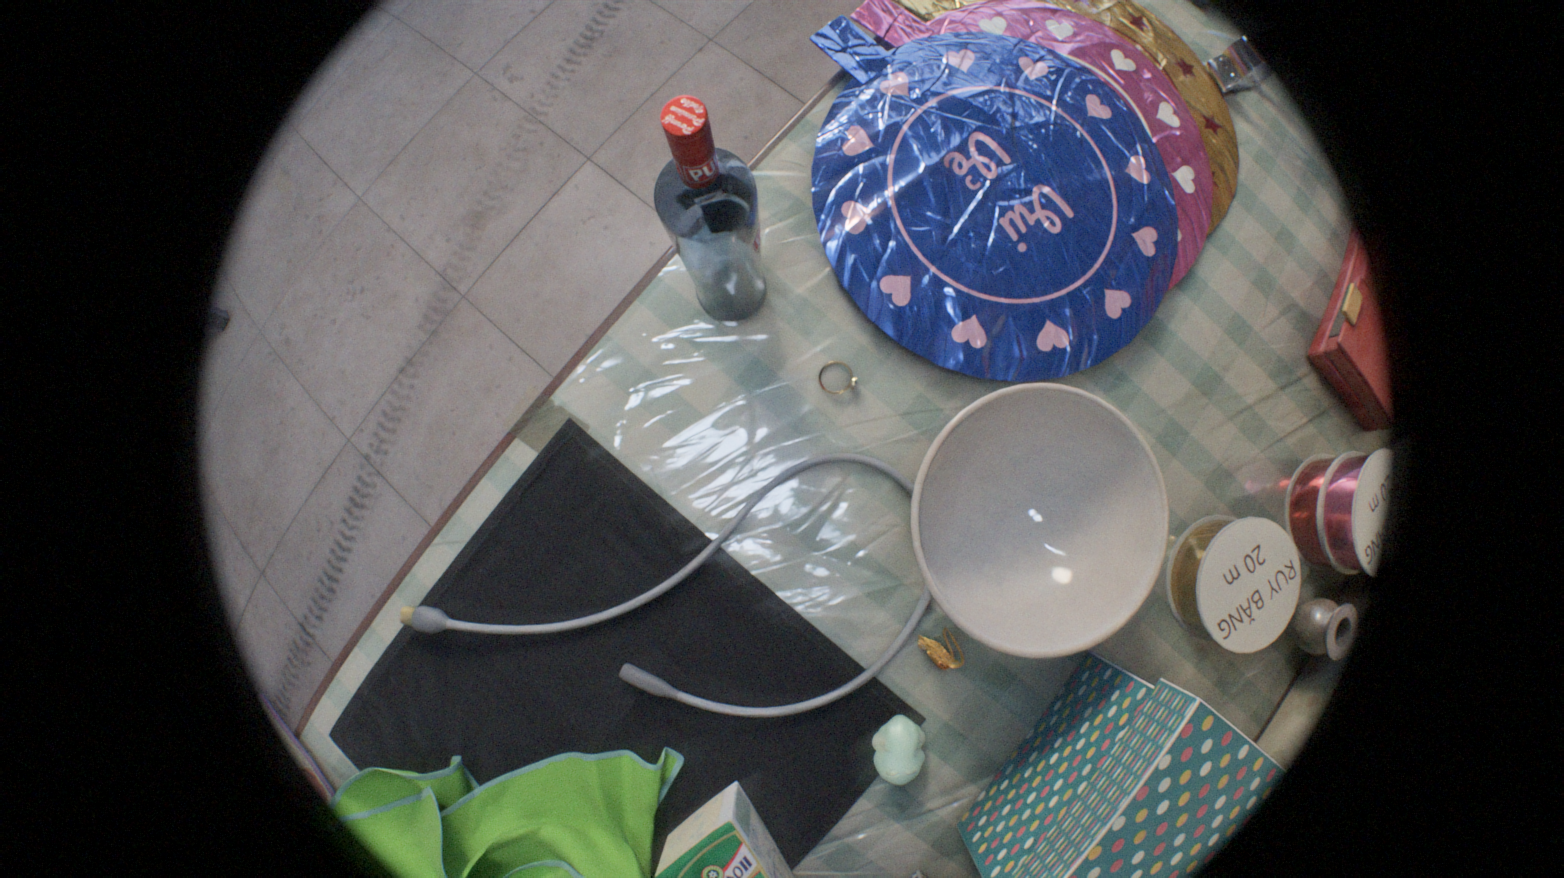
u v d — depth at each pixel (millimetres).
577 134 1217
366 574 1113
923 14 321
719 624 286
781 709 279
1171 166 309
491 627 277
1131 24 325
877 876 276
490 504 291
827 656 286
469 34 1242
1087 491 274
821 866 276
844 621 289
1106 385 304
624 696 281
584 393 298
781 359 301
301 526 1119
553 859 262
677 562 289
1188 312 309
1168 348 307
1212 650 290
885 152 300
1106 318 294
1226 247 314
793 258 307
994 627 246
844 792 279
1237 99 326
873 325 304
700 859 237
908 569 292
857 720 283
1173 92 316
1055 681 288
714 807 265
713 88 1233
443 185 1200
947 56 308
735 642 286
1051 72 308
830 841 277
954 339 291
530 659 283
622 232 1195
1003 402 251
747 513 289
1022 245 296
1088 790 215
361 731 276
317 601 1104
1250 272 313
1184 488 299
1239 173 320
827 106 316
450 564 286
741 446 296
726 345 302
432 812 245
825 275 306
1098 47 317
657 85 1232
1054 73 308
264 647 1087
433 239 1187
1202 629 276
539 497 291
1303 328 311
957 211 297
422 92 1224
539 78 1230
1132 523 254
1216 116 320
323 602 1104
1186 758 195
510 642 283
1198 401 304
